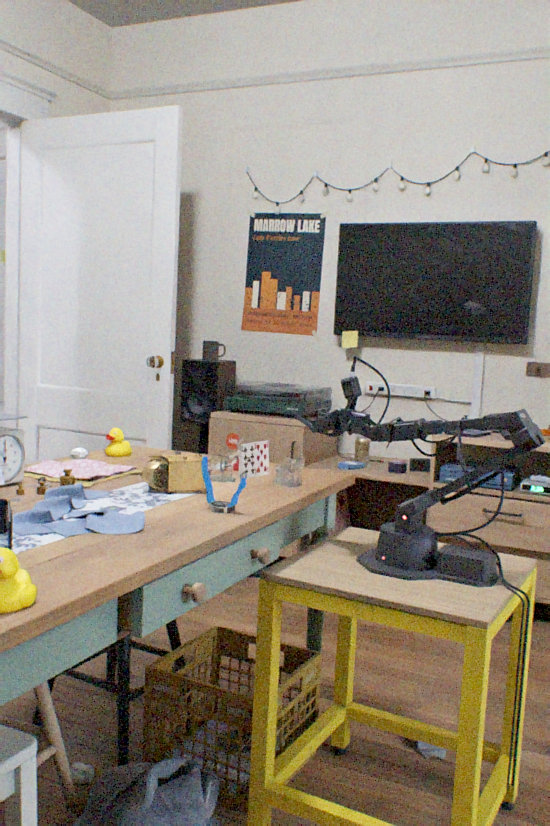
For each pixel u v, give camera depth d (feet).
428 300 11.717
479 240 11.332
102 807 5.685
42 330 12.435
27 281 12.451
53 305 12.292
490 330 11.369
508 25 11.202
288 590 5.300
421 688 8.218
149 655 8.707
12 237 12.688
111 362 11.859
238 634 7.115
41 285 12.367
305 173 12.688
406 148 11.962
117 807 5.504
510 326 11.246
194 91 13.409
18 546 4.267
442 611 4.784
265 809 5.550
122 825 5.150
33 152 12.189
